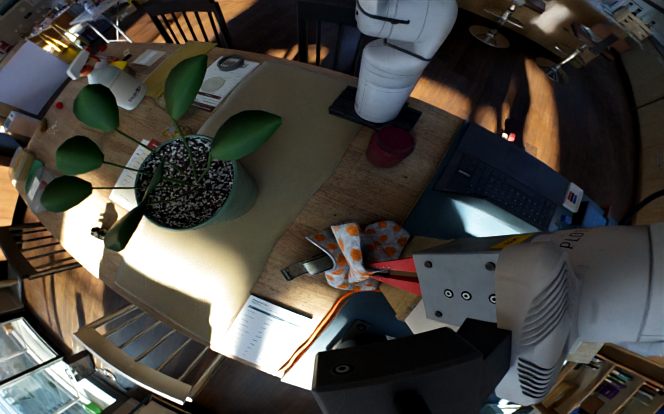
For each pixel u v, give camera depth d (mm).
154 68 519
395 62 259
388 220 488
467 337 64
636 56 906
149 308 488
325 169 497
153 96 508
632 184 1249
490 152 471
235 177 329
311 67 513
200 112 509
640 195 1136
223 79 511
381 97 356
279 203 495
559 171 1254
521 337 57
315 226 495
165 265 490
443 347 53
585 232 82
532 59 1299
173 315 484
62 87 1321
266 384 1201
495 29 1173
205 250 492
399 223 495
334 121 502
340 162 501
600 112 1279
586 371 1045
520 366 56
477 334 65
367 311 472
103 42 1346
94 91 151
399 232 468
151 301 485
